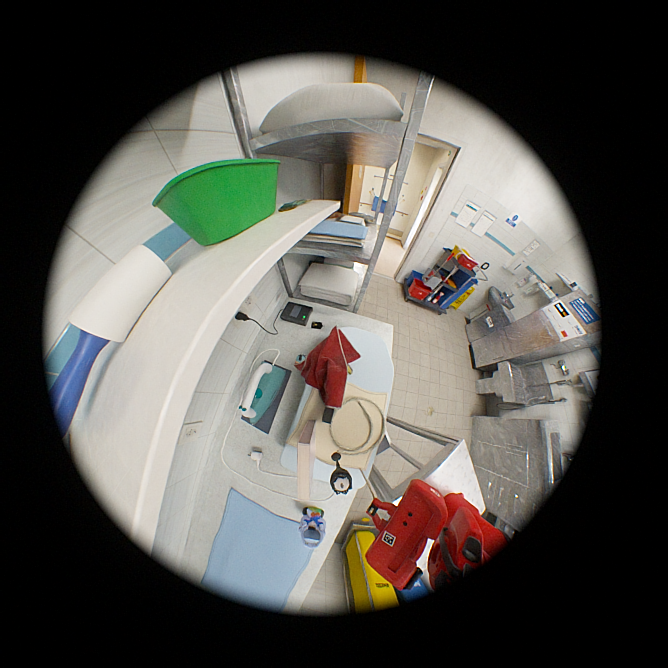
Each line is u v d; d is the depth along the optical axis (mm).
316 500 263
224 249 97
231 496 236
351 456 291
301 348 554
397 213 2360
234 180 61
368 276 435
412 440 972
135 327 57
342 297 667
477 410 973
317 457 293
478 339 1234
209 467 270
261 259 82
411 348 1481
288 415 428
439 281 1247
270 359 531
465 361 1336
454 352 1418
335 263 817
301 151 191
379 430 324
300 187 398
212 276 74
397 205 2169
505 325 809
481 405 990
